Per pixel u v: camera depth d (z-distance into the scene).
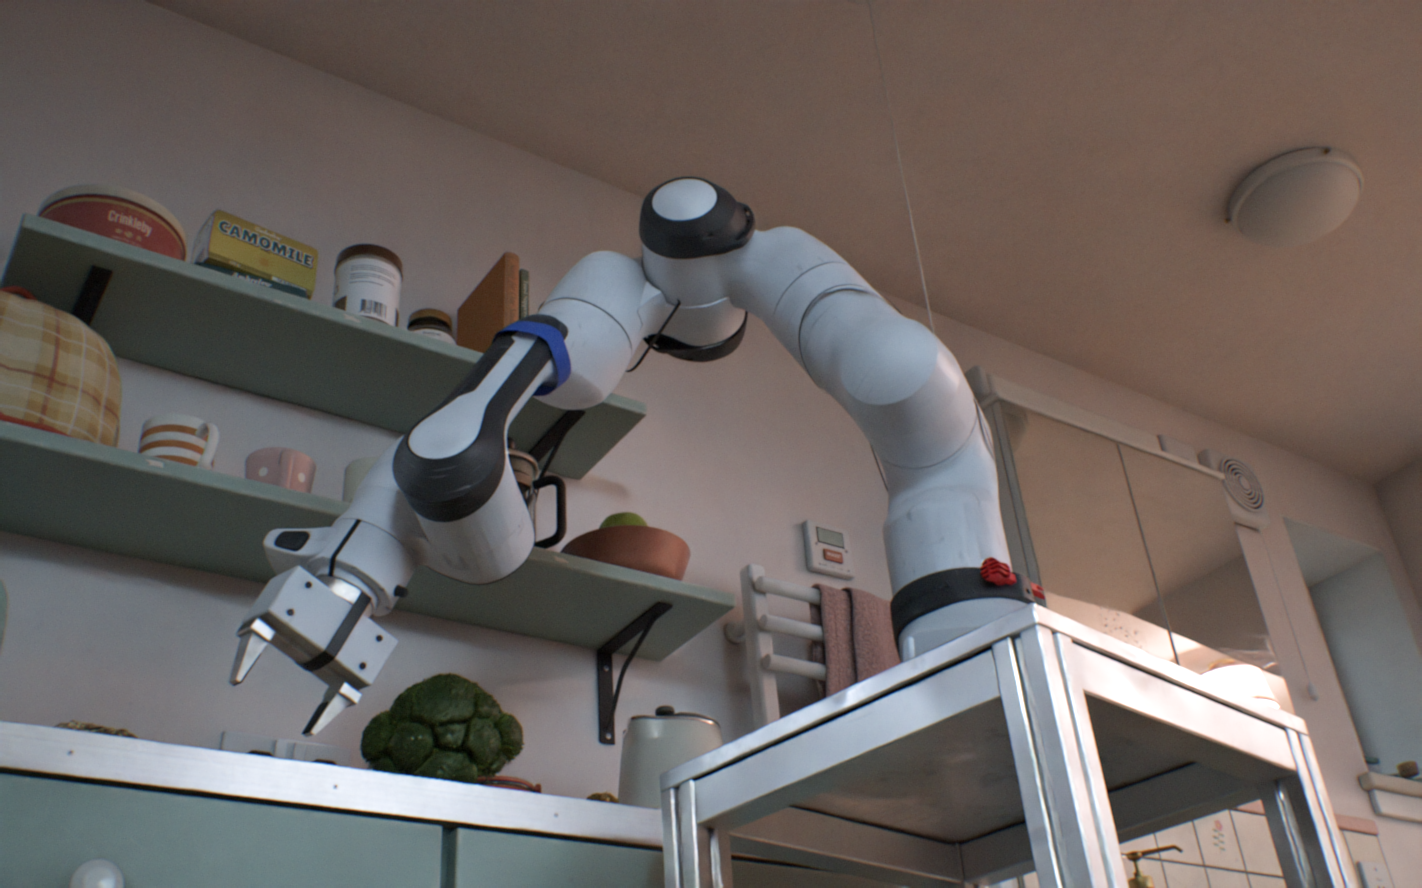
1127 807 1.221
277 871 1.044
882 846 1.262
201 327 1.692
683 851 1.106
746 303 1.484
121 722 1.512
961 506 1.230
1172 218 2.638
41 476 1.455
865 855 1.240
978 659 0.954
